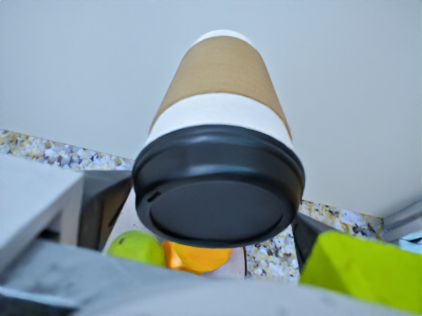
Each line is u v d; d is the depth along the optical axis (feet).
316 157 1.123
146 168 0.305
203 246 0.398
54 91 1.182
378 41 0.645
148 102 1.082
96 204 0.238
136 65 0.917
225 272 1.137
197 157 0.272
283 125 0.357
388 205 1.322
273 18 0.659
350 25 0.629
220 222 0.356
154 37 0.797
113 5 0.738
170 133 0.293
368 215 1.468
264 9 0.645
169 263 1.126
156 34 0.786
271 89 0.395
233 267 1.086
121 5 0.732
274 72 0.800
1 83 1.235
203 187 0.294
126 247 1.003
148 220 0.337
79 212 0.204
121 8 0.740
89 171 0.321
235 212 0.336
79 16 0.798
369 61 0.694
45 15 0.828
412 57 0.659
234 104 0.319
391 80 0.726
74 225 0.200
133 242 1.015
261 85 0.374
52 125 1.482
